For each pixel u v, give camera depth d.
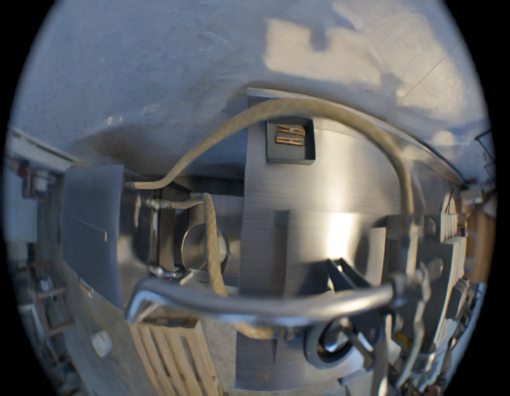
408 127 0.303
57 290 0.910
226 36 0.221
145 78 0.291
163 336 1.037
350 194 0.386
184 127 0.546
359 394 0.992
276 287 0.370
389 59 0.165
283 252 0.377
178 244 1.096
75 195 0.435
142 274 0.558
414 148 0.322
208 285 1.218
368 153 0.395
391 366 0.416
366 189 0.386
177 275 0.628
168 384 0.972
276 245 0.379
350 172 0.391
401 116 0.282
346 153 0.396
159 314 1.193
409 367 0.051
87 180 0.438
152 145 0.695
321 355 0.213
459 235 0.169
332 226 0.280
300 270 0.274
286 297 0.270
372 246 0.370
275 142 0.399
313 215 0.283
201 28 0.201
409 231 0.107
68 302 1.169
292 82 0.318
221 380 1.116
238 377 0.343
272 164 0.397
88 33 0.105
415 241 0.102
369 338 0.110
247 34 0.217
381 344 0.100
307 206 0.386
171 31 0.194
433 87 0.131
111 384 1.025
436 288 0.098
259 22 0.193
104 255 0.407
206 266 0.957
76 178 0.442
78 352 1.044
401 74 0.174
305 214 0.283
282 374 0.341
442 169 0.328
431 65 0.097
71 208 0.430
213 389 0.977
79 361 1.007
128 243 0.480
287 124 0.403
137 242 0.539
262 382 0.339
